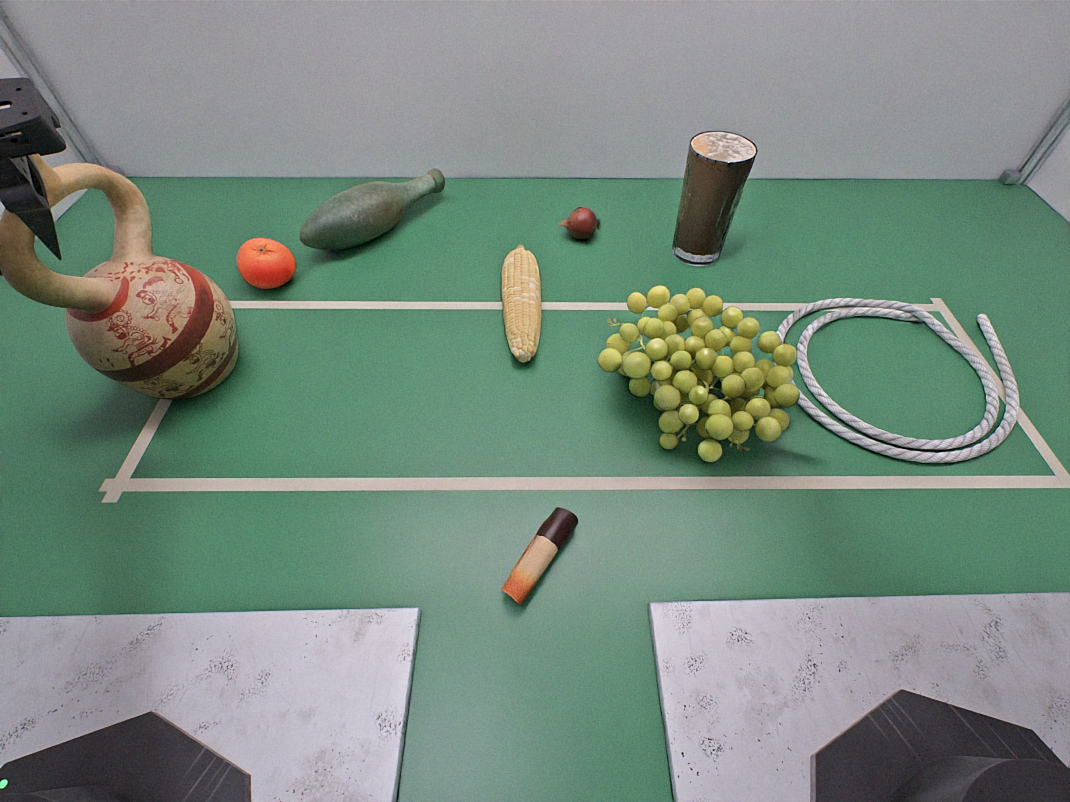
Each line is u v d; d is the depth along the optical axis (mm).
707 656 397
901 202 830
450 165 836
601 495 492
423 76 737
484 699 385
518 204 805
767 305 667
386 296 665
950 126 812
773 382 493
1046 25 711
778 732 367
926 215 807
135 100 750
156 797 331
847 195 840
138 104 754
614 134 806
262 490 489
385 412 549
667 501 490
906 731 361
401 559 450
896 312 648
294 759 352
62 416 538
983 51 733
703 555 457
